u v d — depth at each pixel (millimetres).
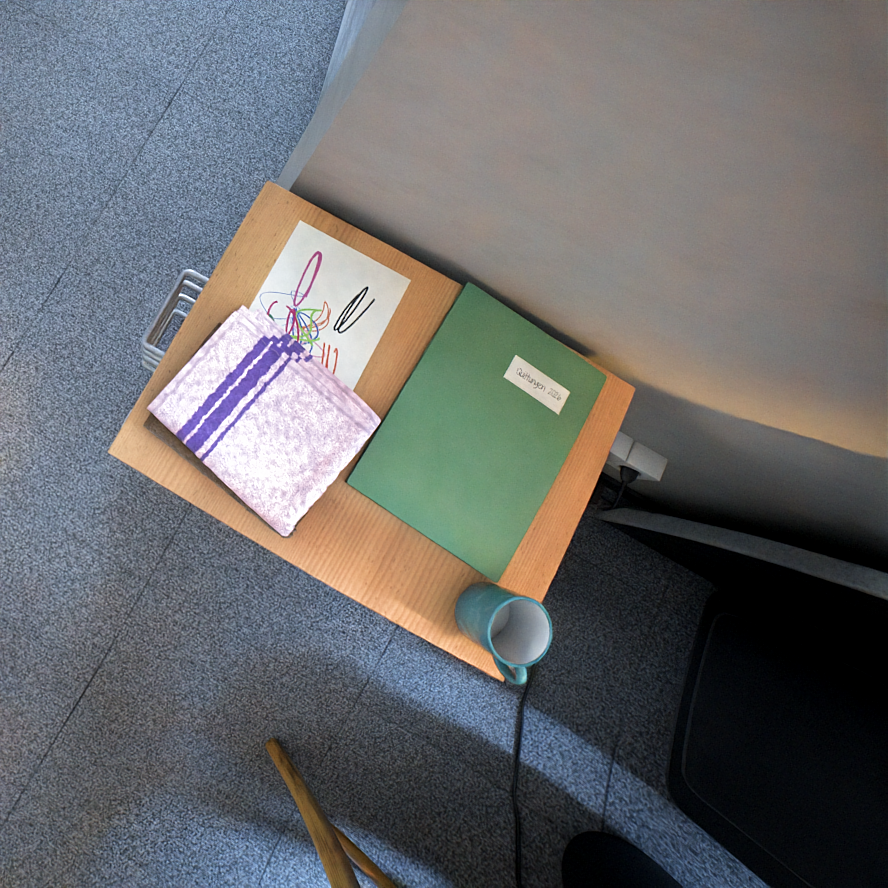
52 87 1598
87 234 1529
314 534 833
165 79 1601
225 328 851
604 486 1390
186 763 1318
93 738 1329
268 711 1338
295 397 833
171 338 1483
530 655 725
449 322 875
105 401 1457
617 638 1358
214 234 1528
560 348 868
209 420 828
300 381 837
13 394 1461
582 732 1326
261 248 903
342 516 837
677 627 1364
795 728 1212
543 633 730
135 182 1552
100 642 1365
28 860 1282
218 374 839
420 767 1312
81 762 1319
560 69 504
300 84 1598
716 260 594
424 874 1280
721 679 1291
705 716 1290
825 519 1016
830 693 1201
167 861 1281
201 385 836
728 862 1303
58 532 1406
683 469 1105
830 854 1166
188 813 1299
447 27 536
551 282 809
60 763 1319
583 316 837
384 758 1317
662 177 540
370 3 1177
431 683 1345
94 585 1387
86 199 1545
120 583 1387
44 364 1473
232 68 1606
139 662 1358
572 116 542
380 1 682
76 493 1421
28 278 1510
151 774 1314
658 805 1310
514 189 684
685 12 408
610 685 1342
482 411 853
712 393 818
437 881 1279
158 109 1587
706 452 992
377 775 1310
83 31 1625
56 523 1410
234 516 838
